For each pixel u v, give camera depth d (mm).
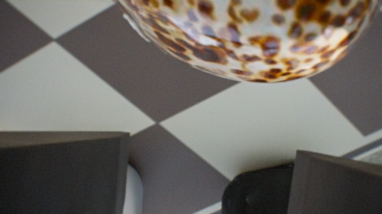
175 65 299
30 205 83
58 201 91
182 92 308
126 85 304
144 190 348
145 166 337
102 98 309
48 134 101
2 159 74
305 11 231
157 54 294
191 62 254
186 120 319
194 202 356
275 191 328
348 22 237
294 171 129
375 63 302
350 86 310
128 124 319
